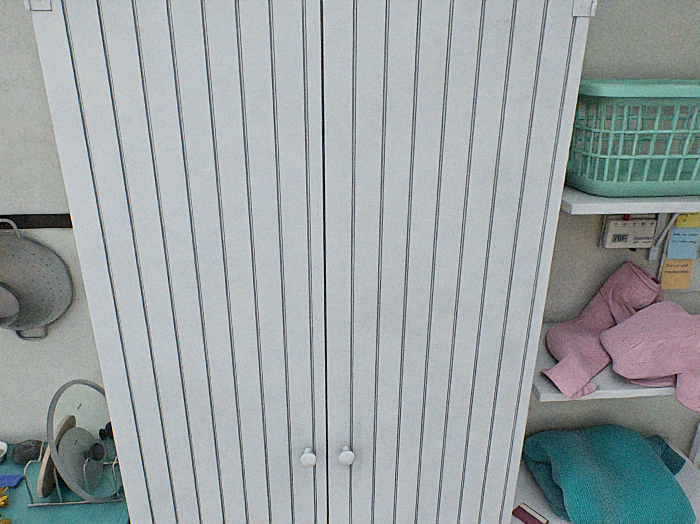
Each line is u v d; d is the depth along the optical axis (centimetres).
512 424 104.0
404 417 101.2
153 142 79.1
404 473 106.3
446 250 89.1
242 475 103.4
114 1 71.6
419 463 106.0
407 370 97.3
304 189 83.3
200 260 86.2
